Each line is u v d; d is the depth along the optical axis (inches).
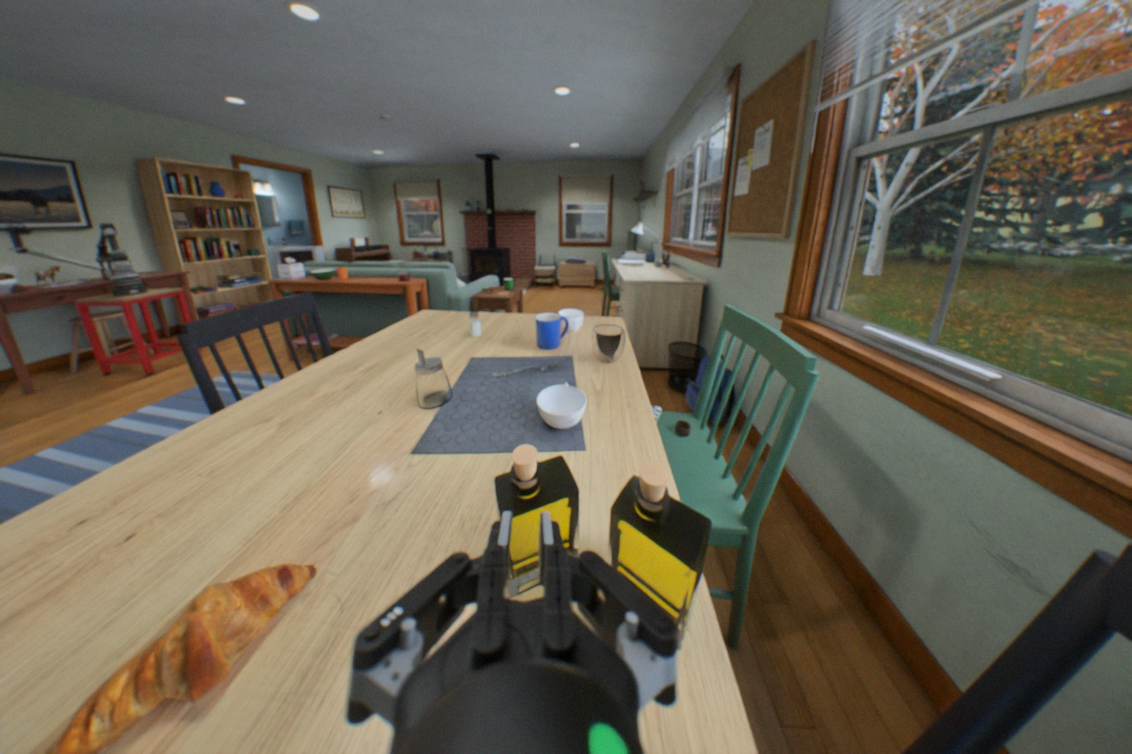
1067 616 7.70
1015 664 8.44
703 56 75.75
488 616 3.90
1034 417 18.99
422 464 16.29
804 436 41.25
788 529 38.27
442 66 80.89
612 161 195.91
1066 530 16.14
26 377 63.38
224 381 74.33
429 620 4.37
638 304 80.07
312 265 94.70
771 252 50.87
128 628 8.33
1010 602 18.33
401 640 3.81
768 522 39.40
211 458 15.90
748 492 44.32
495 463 16.50
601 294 182.18
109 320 90.11
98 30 54.27
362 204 207.61
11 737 6.25
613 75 86.85
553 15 61.21
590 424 19.95
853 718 21.50
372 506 13.60
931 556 23.82
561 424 18.41
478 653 3.39
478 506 13.82
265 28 60.48
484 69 83.11
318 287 81.01
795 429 20.34
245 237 132.56
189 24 56.41
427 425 19.64
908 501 26.32
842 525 33.67
